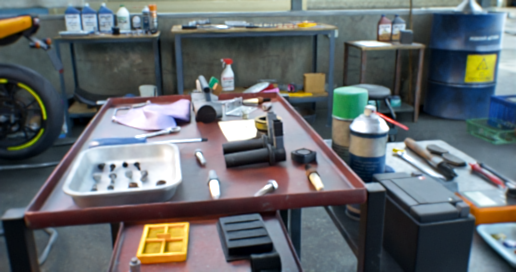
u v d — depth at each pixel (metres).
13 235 0.516
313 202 0.558
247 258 1.021
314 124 3.817
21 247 0.522
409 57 4.211
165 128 0.879
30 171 2.853
